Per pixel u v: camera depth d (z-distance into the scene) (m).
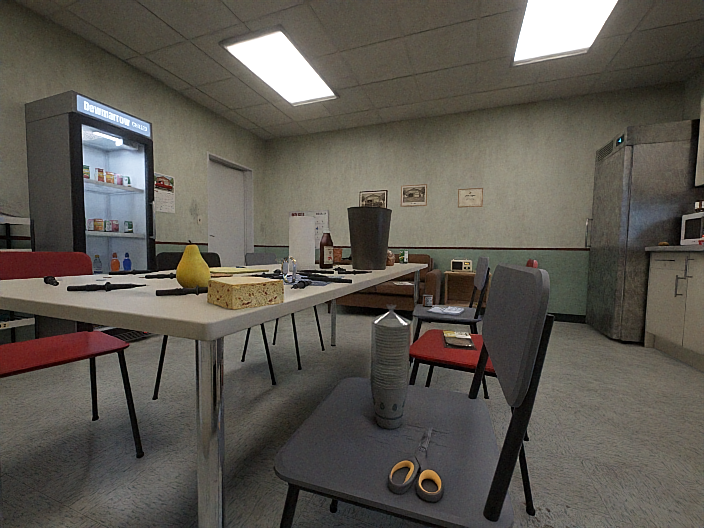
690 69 3.063
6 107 2.306
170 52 2.921
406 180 4.371
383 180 4.492
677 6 2.293
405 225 4.408
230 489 1.055
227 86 3.514
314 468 0.532
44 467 1.147
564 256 3.727
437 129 4.186
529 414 0.413
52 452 1.231
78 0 2.321
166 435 1.354
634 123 3.426
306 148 4.923
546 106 3.718
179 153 3.687
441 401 0.779
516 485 1.093
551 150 3.722
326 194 4.835
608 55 2.867
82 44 2.738
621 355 2.531
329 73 3.225
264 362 2.252
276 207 5.182
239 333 3.022
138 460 1.192
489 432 0.647
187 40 2.739
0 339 2.319
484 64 3.032
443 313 1.884
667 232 2.700
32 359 1.027
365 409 0.734
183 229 3.776
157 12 2.427
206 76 3.316
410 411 0.728
